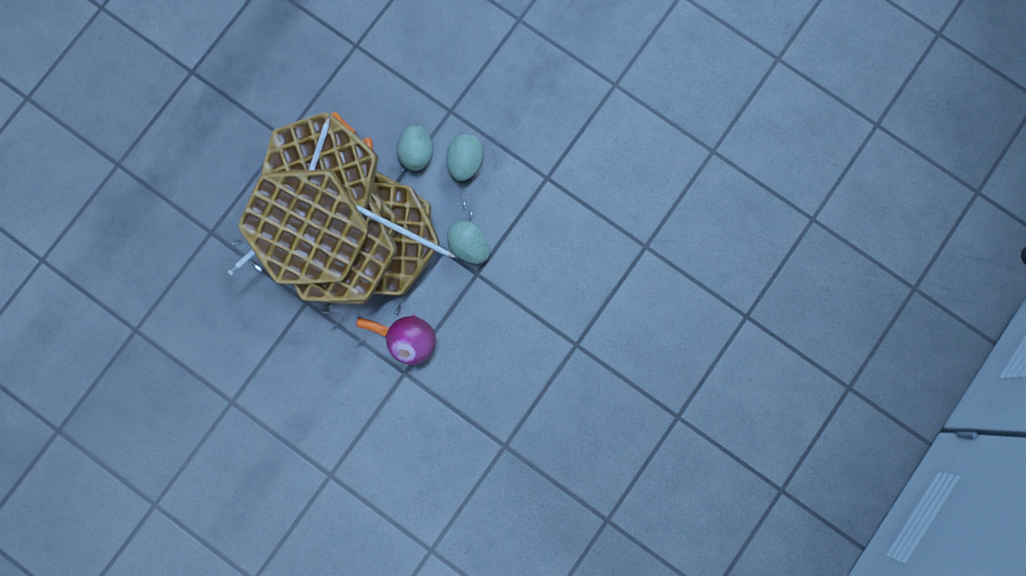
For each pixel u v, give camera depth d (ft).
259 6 4.858
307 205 4.165
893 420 4.553
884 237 4.683
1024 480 3.298
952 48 4.826
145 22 4.846
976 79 4.802
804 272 4.657
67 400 4.566
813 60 4.816
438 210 4.702
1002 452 3.566
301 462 4.524
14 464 4.522
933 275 4.655
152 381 4.580
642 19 4.848
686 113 4.775
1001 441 3.628
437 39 4.832
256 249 4.228
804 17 4.850
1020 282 4.650
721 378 4.582
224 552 4.463
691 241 4.680
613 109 4.778
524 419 4.553
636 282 4.650
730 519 4.485
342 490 4.505
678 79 4.801
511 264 4.663
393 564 4.455
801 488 4.506
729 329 4.616
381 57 4.818
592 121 4.769
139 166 4.735
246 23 4.845
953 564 3.369
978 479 3.601
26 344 4.605
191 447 4.534
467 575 4.448
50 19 4.848
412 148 4.550
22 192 4.716
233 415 4.556
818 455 4.529
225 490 4.505
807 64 4.813
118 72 4.807
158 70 4.808
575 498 4.499
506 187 4.719
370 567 4.453
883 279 4.652
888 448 4.533
